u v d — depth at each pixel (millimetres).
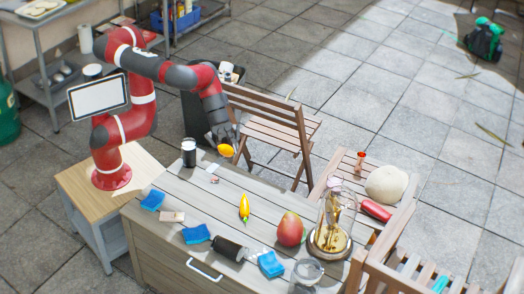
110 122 1935
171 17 4026
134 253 2078
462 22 5143
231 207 1986
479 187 2958
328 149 3164
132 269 2341
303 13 4843
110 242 2277
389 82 3883
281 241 1805
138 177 2238
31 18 2600
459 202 2842
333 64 4039
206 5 4551
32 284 2194
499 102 3814
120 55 1639
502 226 2694
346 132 3317
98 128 1932
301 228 1807
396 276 1325
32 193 2680
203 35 4330
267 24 4570
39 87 3060
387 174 2198
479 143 3328
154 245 1926
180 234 1858
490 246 2569
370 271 1383
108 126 1925
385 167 2224
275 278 1727
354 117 3461
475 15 5386
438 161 3136
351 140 3252
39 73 3197
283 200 2034
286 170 2981
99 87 1877
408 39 4574
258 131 2519
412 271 1933
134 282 2281
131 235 1989
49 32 3370
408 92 3786
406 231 2644
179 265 1903
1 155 2919
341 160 2409
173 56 3991
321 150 3152
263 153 3091
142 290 2250
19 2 2785
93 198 2113
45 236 2443
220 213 1957
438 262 2476
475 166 3122
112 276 2294
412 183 2306
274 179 2913
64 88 3168
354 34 4541
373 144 3235
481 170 3093
